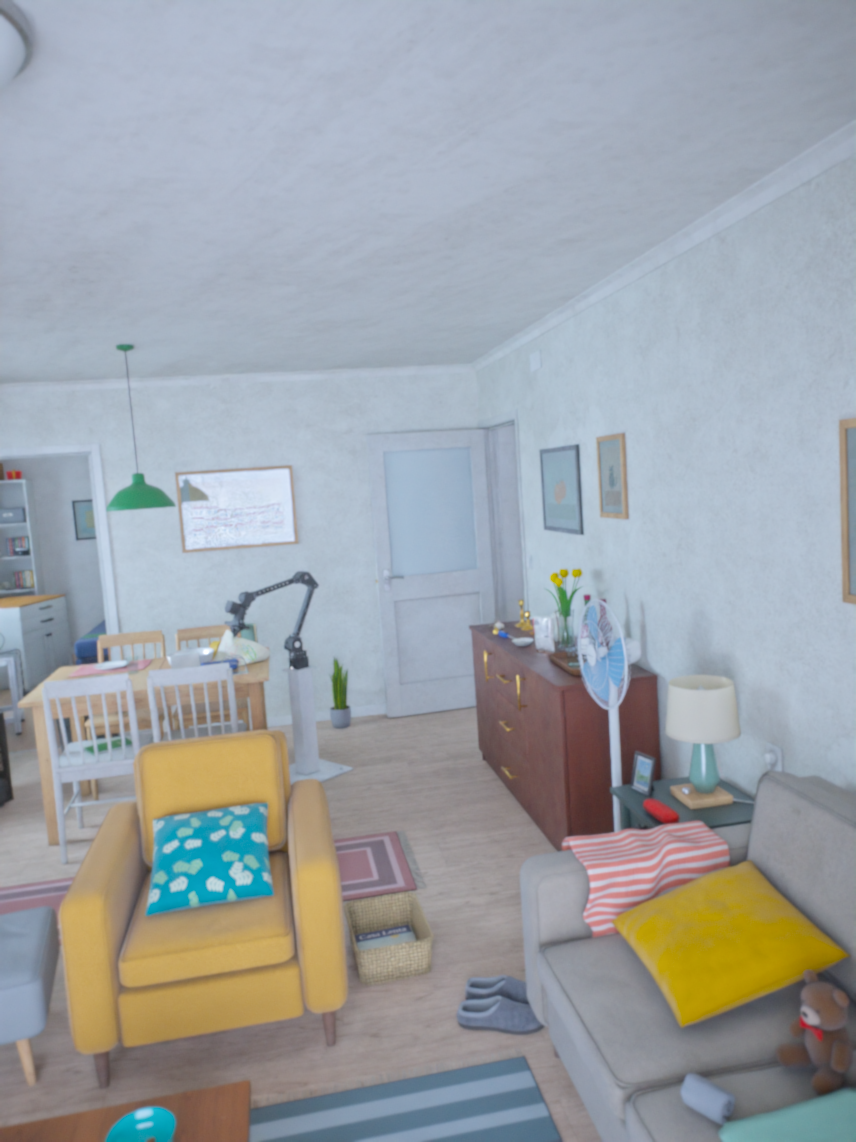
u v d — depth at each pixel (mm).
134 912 2688
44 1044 2715
